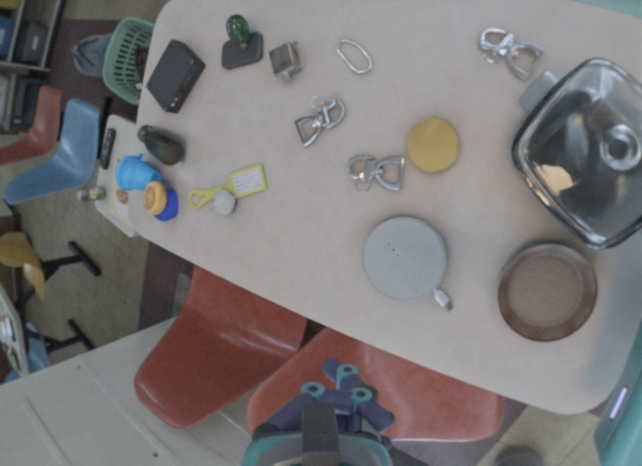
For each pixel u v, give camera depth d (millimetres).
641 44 318
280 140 604
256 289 670
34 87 2505
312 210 591
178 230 759
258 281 665
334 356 831
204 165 697
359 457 123
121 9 1938
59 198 2588
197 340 1058
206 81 671
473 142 457
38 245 2998
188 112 704
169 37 714
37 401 724
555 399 430
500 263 458
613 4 511
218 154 676
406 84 490
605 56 348
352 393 185
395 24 483
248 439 917
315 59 553
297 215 606
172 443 808
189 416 798
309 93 567
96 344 2568
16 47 2413
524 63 406
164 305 1984
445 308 491
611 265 381
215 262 714
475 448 1201
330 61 541
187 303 1146
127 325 2243
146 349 1107
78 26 2252
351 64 525
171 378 908
